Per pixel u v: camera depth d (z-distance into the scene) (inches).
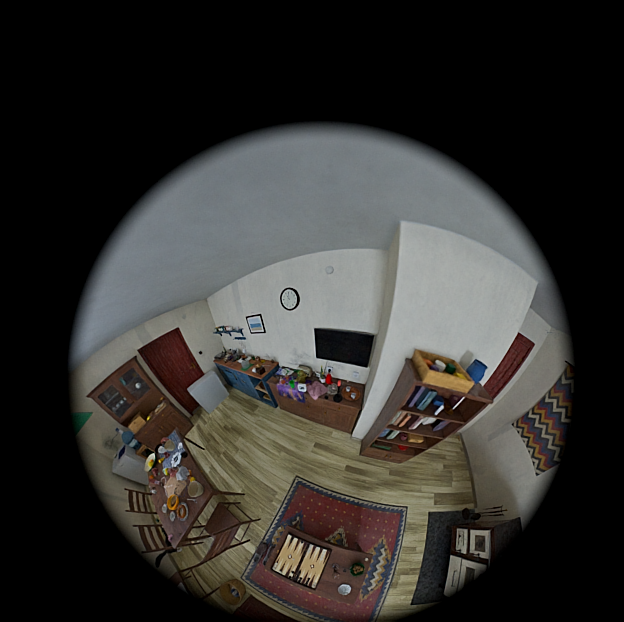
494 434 25.36
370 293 37.77
